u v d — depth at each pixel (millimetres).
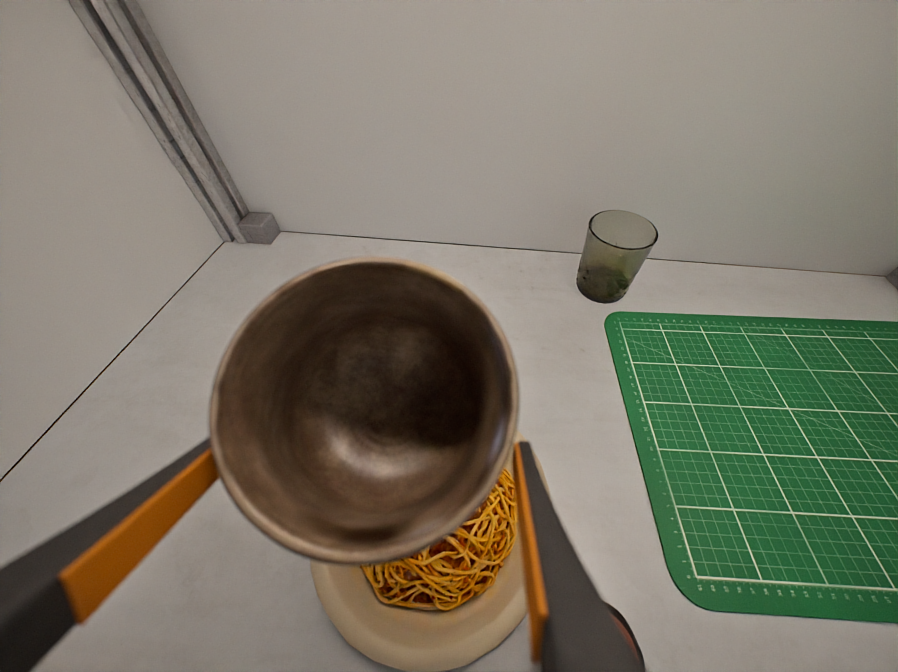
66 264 364
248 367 101
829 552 288
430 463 160
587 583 64
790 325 446
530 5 337
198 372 406
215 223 538
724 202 457
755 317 455
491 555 267
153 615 265
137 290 438
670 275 512
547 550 70
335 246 558
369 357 173
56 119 346
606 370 406
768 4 317
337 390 166
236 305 475
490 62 375
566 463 338
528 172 459
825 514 306
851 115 371
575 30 346
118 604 270
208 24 380
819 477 326
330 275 107
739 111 380
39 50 329
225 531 301
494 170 463
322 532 90
